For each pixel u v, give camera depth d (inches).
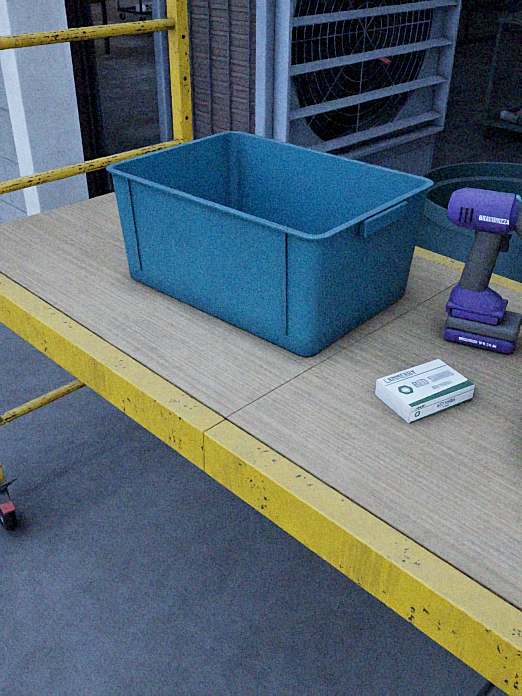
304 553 74.76
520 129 200.04
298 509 34.60
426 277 54.74
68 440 90.02
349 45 114.57
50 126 100.96
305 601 69.59
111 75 283.52
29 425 92.51
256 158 57.07
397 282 49.92
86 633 66.21
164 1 109.19
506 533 32.32
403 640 66.02
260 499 36.76
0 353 107.22
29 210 107.53
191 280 48.71
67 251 57.97
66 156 104.63
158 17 109.79
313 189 54.41
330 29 109.74
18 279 53.53
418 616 31.05
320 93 114.70
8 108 104.26
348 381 42.55
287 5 93.85
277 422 39.07
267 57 97.78
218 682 62.20
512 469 36.03
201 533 76.96
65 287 52.51
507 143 207.90
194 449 39.78
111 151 195.97
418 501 33.99
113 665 63.46
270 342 46.25
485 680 62.69
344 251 42.22
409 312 49.95
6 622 67.11
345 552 33.15
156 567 72.92
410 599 31.00
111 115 229.55
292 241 40.59
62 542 75.61
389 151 128.00
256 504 37.24
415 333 47.48
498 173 88.44
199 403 40.60
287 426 38.78
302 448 37.22
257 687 61.85
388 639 66.09
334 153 116.83
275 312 44.37
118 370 43.37
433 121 133.30
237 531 77.27
